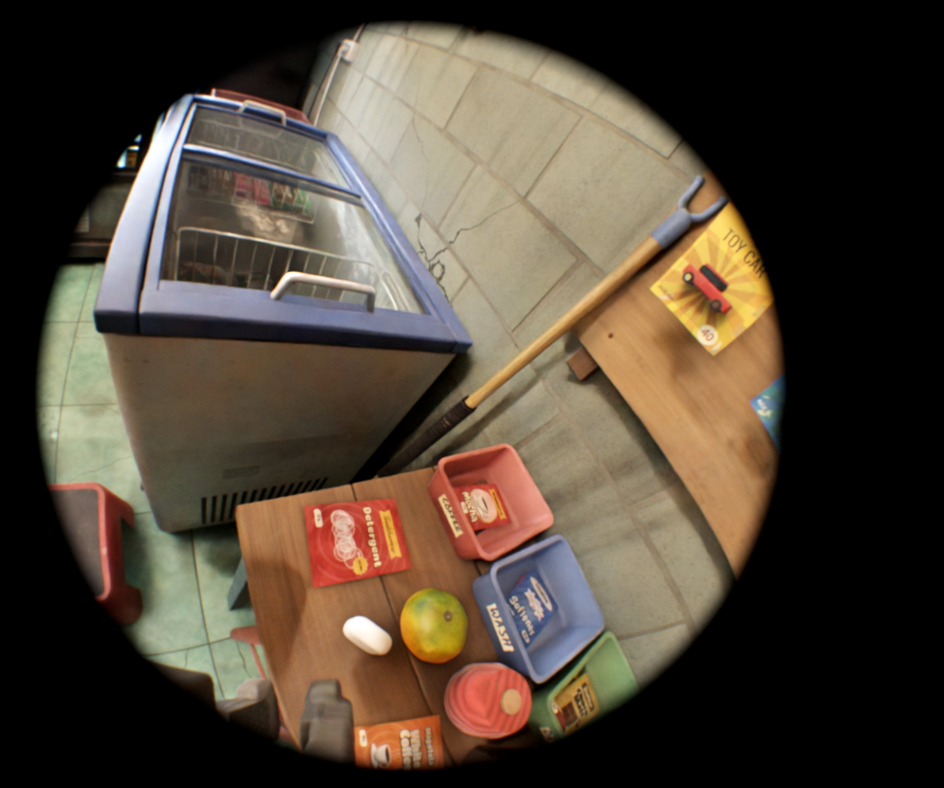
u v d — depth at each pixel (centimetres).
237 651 78.4
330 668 30.8
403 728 29.5
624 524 46.2
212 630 78.6
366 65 106.3
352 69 115.4
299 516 39.2
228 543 94.2
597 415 49.6
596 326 46.2
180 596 79.7
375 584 38.5
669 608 40.0
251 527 35.8
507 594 45.7
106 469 87.7
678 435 38.0
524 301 59.6
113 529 67.4
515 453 56.4
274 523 37.3
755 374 30.8
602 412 49.0
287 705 26.9
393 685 32.3
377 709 30.1
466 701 29.7
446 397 77.5
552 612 46.0
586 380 50.9
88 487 66.3
